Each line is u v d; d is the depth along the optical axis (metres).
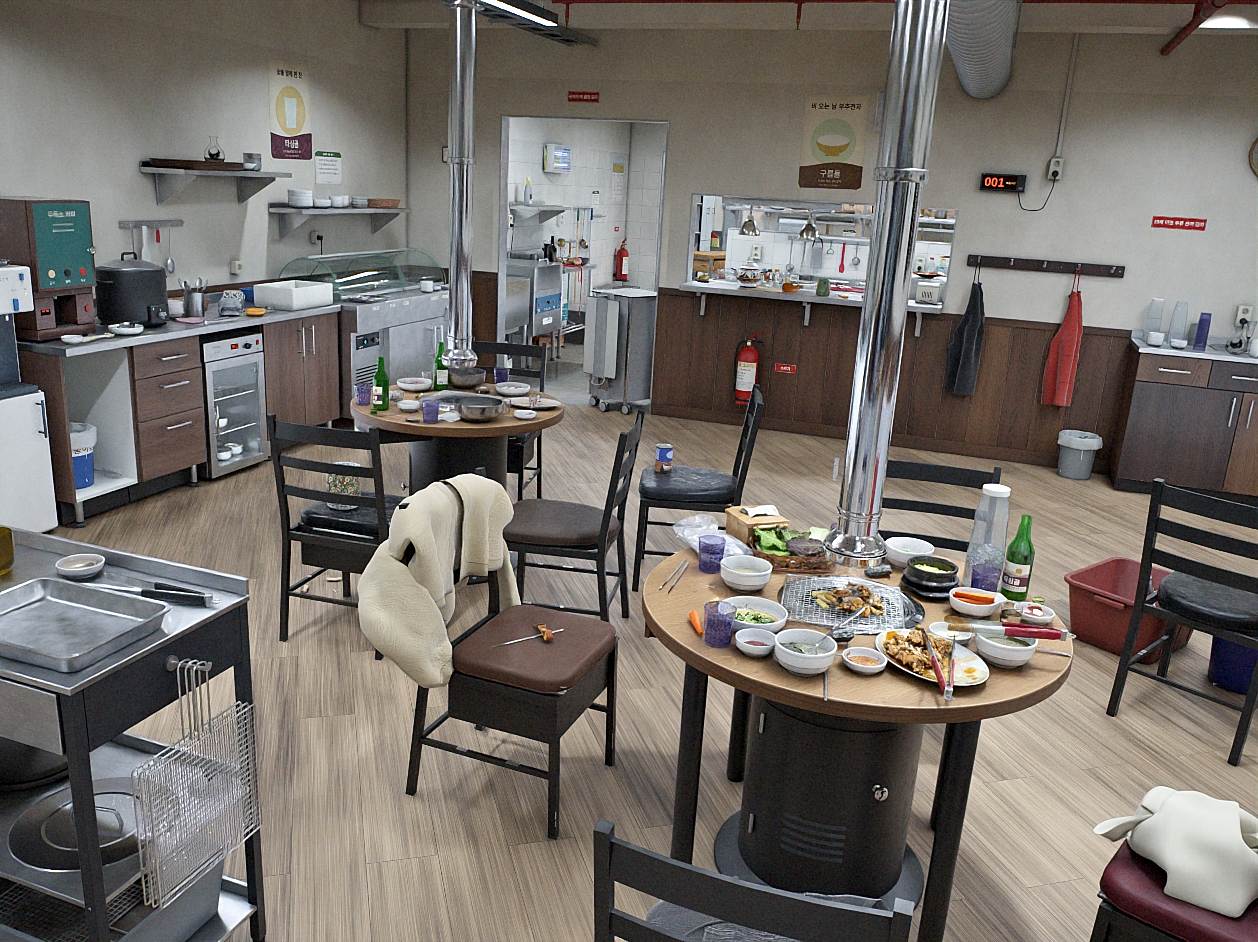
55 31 4.804
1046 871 2.643
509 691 2.611
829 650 2.093
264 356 5.692
